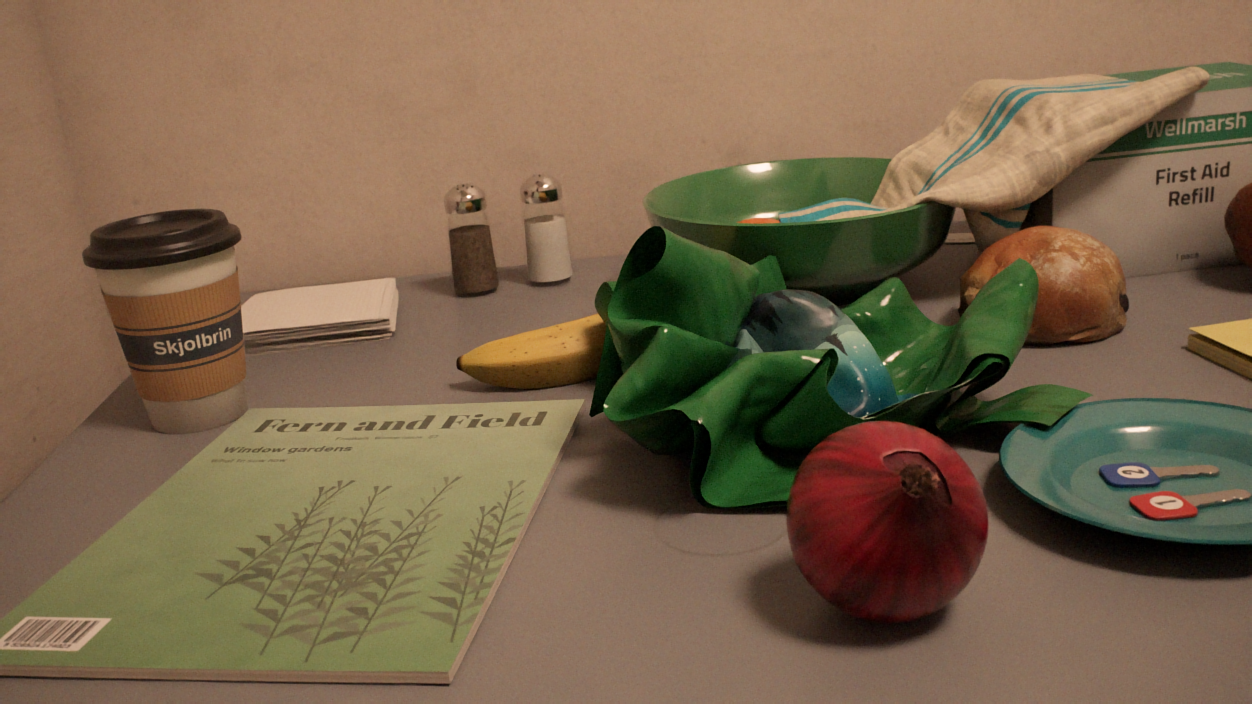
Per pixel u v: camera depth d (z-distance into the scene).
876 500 0.428
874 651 0.446
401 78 0.998
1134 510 0.519
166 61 0.985
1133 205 0.836
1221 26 1.016
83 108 0.994
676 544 0.538
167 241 0.683
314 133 1.009
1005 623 0.455
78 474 0.681
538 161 1.025
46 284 0.939
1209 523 0.503
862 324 0.692
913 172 0.923
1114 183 0.830
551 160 1.026
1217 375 0.667
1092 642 0.439
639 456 0.634
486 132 1.016
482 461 0.633
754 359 0.575
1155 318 0.766
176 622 0.502
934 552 0.427
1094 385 0.670
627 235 1.050
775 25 0.999
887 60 1.012
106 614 0.513
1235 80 0.850
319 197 1.026
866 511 0.429
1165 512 0.511
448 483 0.611
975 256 0.940
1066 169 0.791
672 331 0.574
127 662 0.474
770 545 0.530
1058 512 0.496
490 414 0.695
